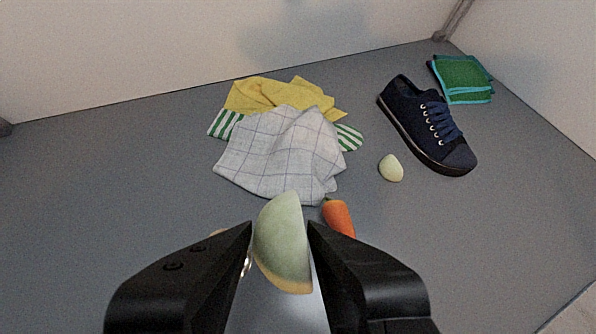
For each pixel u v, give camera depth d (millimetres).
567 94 585
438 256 412
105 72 459
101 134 473
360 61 692
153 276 67
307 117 476
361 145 526
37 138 453
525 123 622
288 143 452
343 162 460
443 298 378
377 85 642
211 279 77
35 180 410
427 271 397
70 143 455
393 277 70
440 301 375
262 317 340
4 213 378
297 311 348
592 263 435
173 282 65
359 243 98
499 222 460
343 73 655
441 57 694
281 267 115
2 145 438
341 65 673
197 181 440
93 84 468
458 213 461
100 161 442
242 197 433
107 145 461
